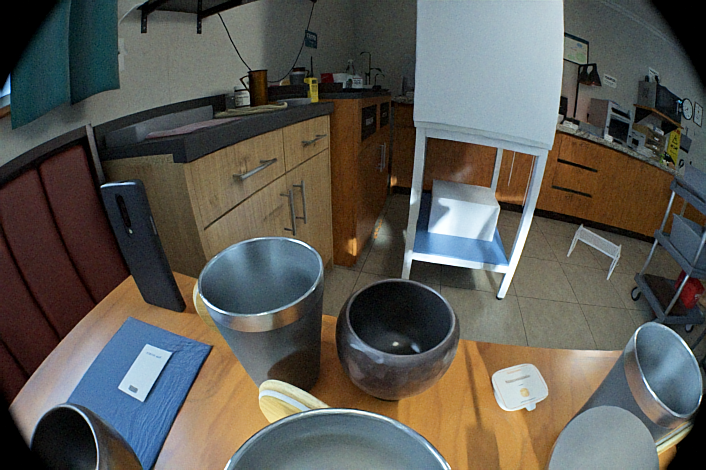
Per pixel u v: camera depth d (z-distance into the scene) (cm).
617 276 148.1
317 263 18.8
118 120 57.4
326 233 141.2
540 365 22.6
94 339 22.7
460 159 223.4
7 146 23.5
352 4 220.7
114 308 27.8
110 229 56.8
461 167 226.7
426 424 19.0
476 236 146.1
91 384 17.4
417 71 93.6
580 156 184.3
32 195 31.4
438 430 18.4
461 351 25.3
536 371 20.5
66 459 7.3
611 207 192.5
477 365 23.7
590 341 104.5
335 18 192.6
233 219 67.9
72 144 42.6
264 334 14.8
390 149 302.4
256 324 14.2
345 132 124.6
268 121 70.9
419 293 22.1
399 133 227.2
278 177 88.3
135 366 20.6
